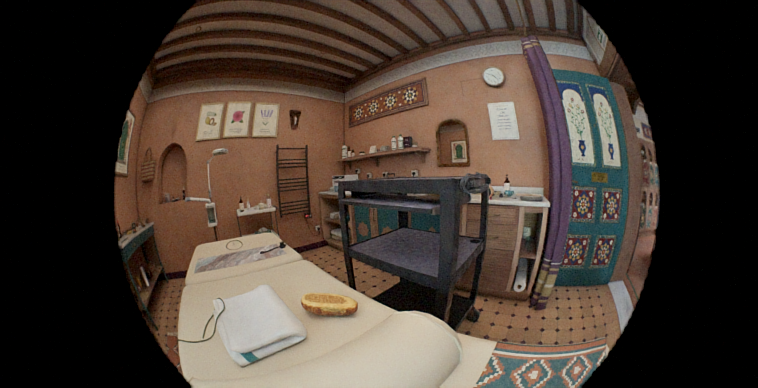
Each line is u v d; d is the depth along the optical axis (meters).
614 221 0.614
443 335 0.249
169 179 1.082
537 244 1.099
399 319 0.297
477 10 0.963
